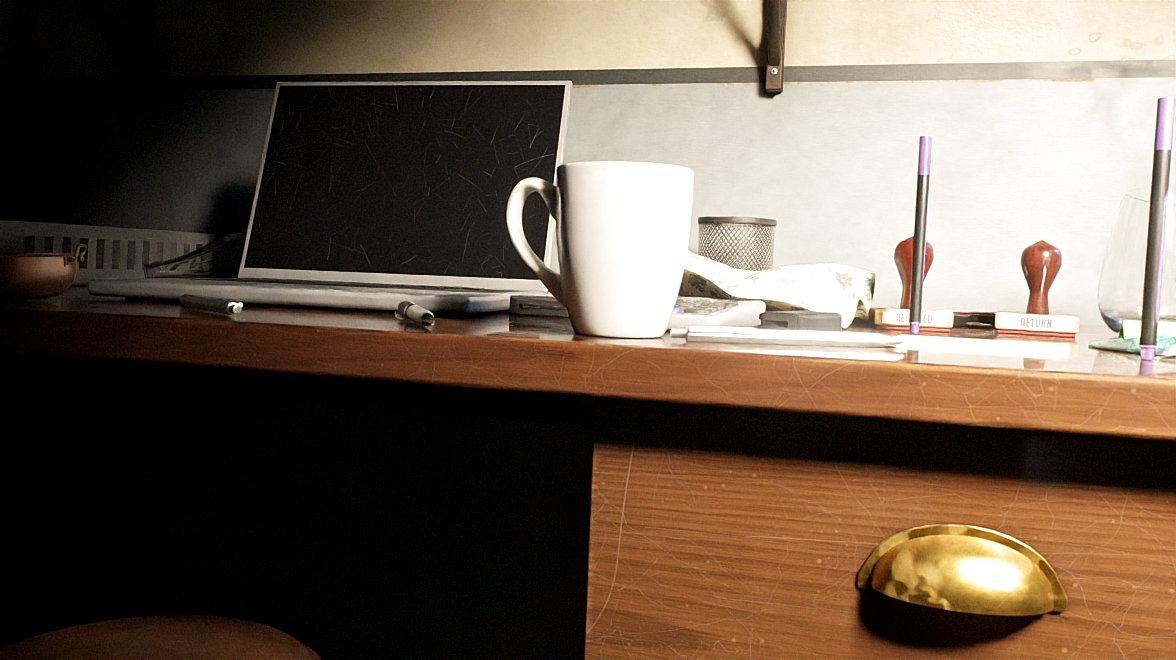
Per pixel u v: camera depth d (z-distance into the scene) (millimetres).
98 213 1404
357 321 648
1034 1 1060
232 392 1286
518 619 1259
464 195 995
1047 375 480
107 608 1433
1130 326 785
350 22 1282
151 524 1405
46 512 1400
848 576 544
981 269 1088
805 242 1138
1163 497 499
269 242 1027
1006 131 1074
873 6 1105
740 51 1148
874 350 569
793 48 1131
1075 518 511
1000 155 1077
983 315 897
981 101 1079
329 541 1328
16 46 1422
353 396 1238
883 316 802
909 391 498
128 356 626
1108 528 507
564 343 548
